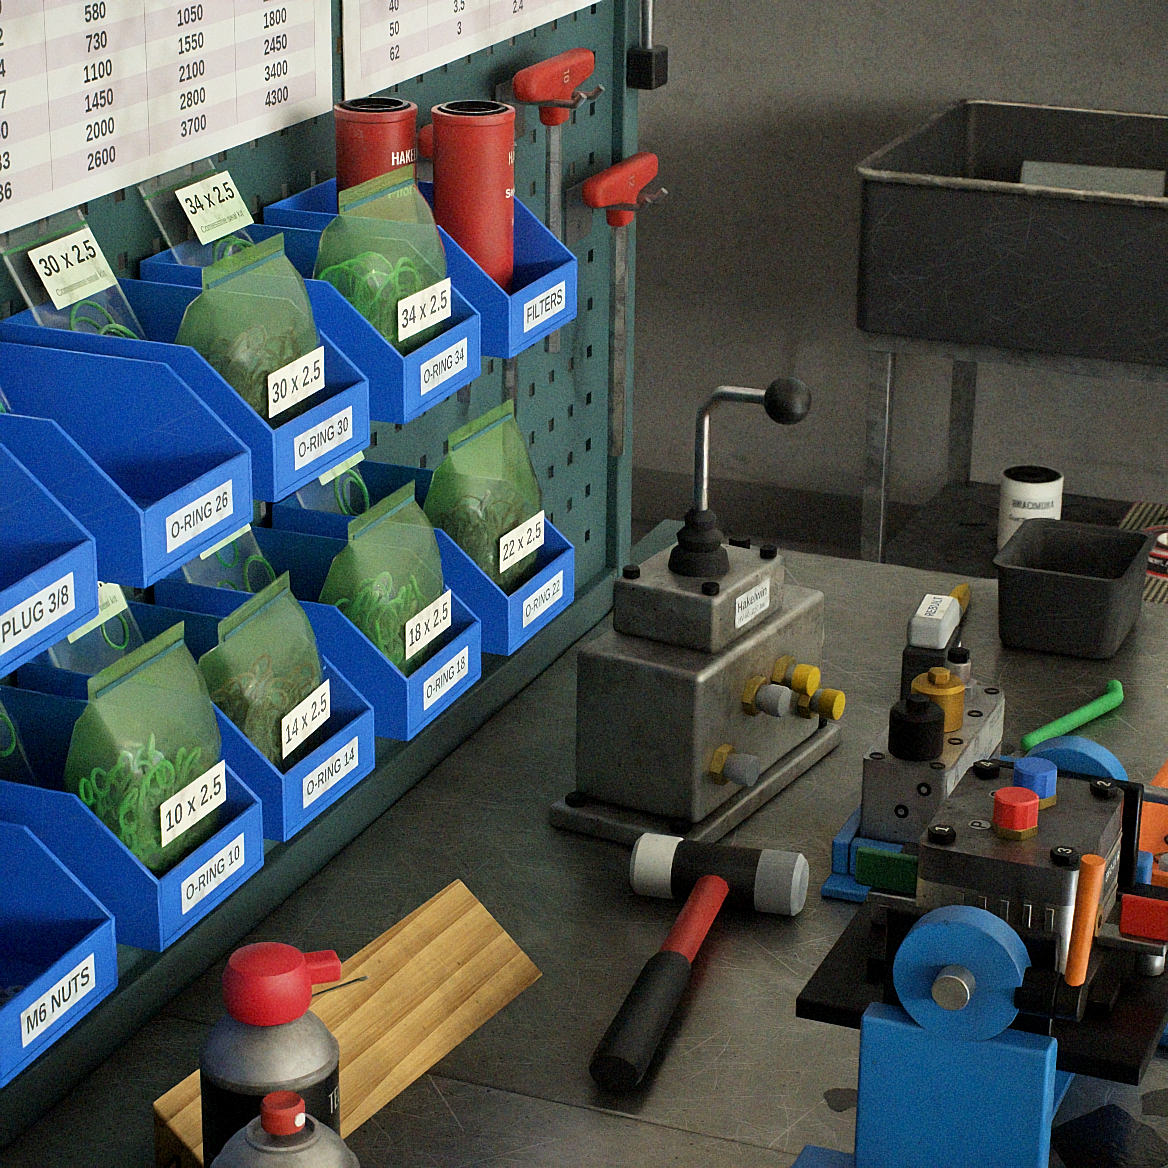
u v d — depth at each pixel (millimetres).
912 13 4807
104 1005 1658
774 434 5147
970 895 1524
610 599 2343
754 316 5089
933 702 1868
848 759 2069
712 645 1915
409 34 1865
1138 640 2293
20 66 1453
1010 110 4629
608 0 2185
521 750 2078
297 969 1318
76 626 1265
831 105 4911
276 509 1767
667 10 4968
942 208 4135
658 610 1927
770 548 1979
